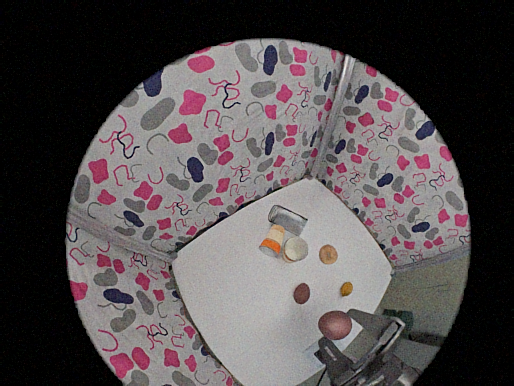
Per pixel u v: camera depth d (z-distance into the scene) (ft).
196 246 1.387
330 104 0.622
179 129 0.377
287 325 1.030
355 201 1.478
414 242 0.720
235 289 1.190
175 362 0.405
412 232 0.719
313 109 0.673
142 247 0.751
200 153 0.636
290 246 1.259
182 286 1.165
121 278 0.407
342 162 1.236
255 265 1.302
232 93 0.332
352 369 0.198
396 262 1.156
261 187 1.502
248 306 1.118
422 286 1.141
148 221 0.735
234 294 1.167
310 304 1.118
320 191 1.797
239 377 0.712
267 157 1.092
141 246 0.754
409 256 0.871
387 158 0.621
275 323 1.042
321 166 1.676
